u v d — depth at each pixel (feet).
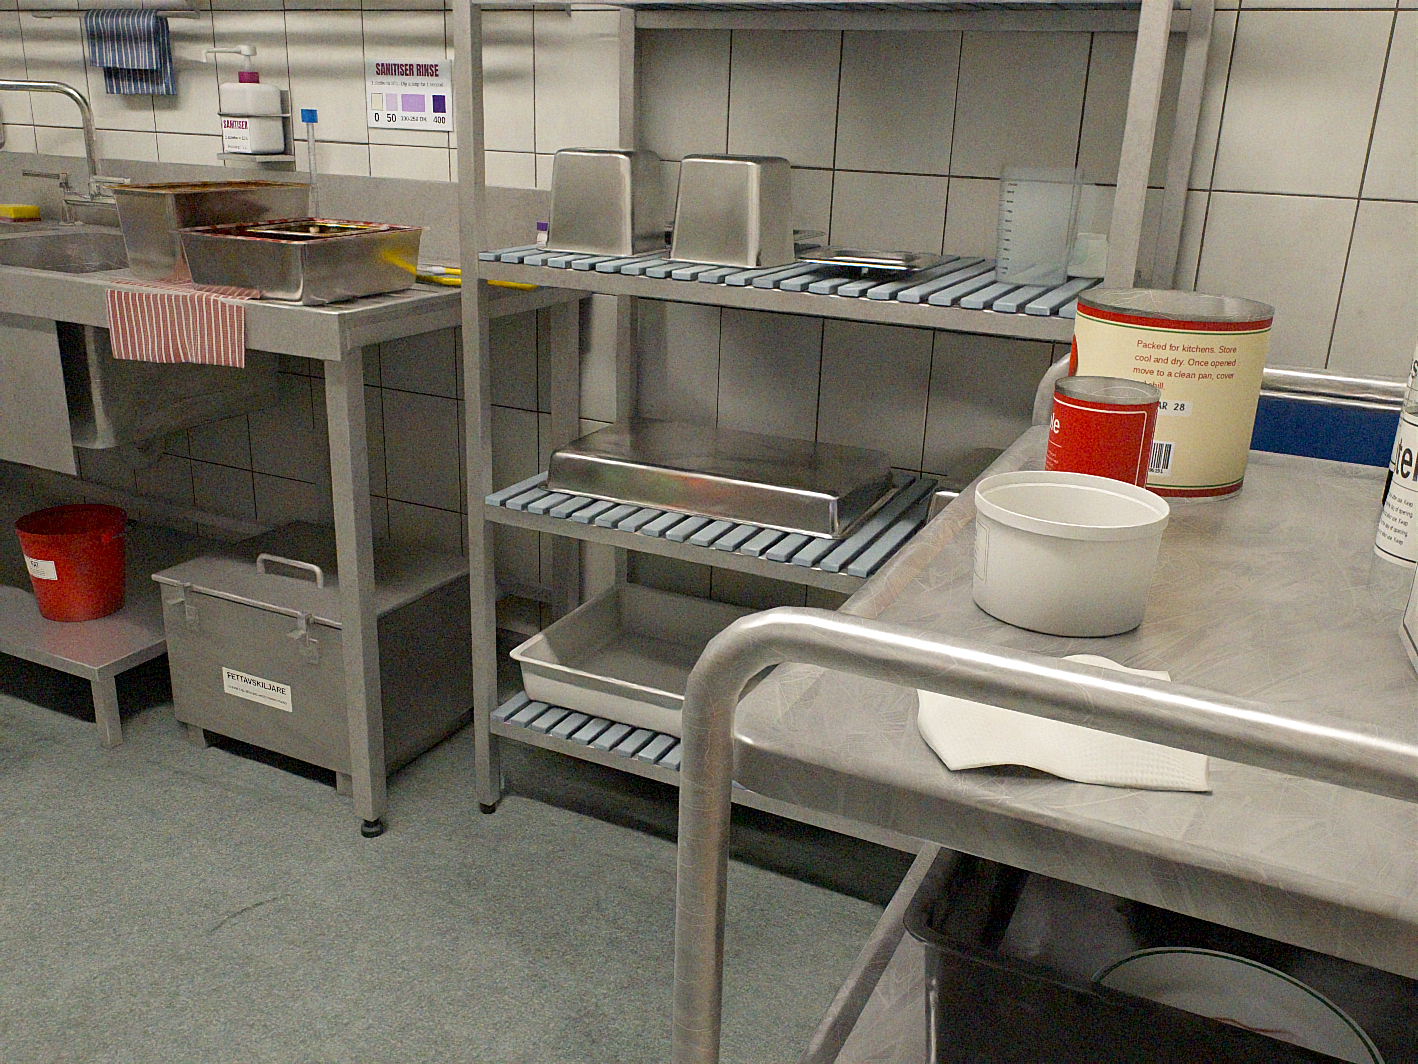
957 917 2.855
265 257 5.929
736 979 5.774
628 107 7.110
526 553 8.551
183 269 6.504
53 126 9.429
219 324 6.068
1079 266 5.860
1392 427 5.757
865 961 3.109
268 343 5.965
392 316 6.078
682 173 5.818
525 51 7.485
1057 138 6.296
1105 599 2.391
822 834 6.961
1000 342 6.710
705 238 5.822
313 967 5.753
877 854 6.791
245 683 7.227
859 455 6.621
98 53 8.717
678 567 8.031
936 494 5.689
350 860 6.569
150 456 8.586
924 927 2.544
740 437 6.899
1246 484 3.508
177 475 9.893
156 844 6.648
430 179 8.044
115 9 8.591
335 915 6.124
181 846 6.638
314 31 8.123
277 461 9.360
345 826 6.873
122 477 10.192
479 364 6.187
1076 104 6.213
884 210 6.790
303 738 7.139
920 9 6.234
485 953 5.889
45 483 10.342
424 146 8.001
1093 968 3.140
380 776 6.705
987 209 6.546
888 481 6.706
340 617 6.800
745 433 6.989
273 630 6.997
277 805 7.053
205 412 7.899
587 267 5.759
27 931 5.928
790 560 5.768
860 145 6.749
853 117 6.723
